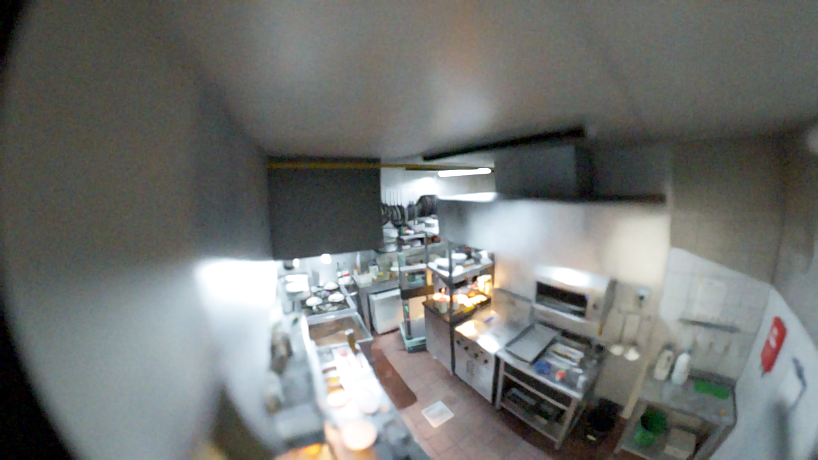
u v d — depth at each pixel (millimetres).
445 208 1976
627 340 1333
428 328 2586
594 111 724
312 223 1634
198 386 170
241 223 690
